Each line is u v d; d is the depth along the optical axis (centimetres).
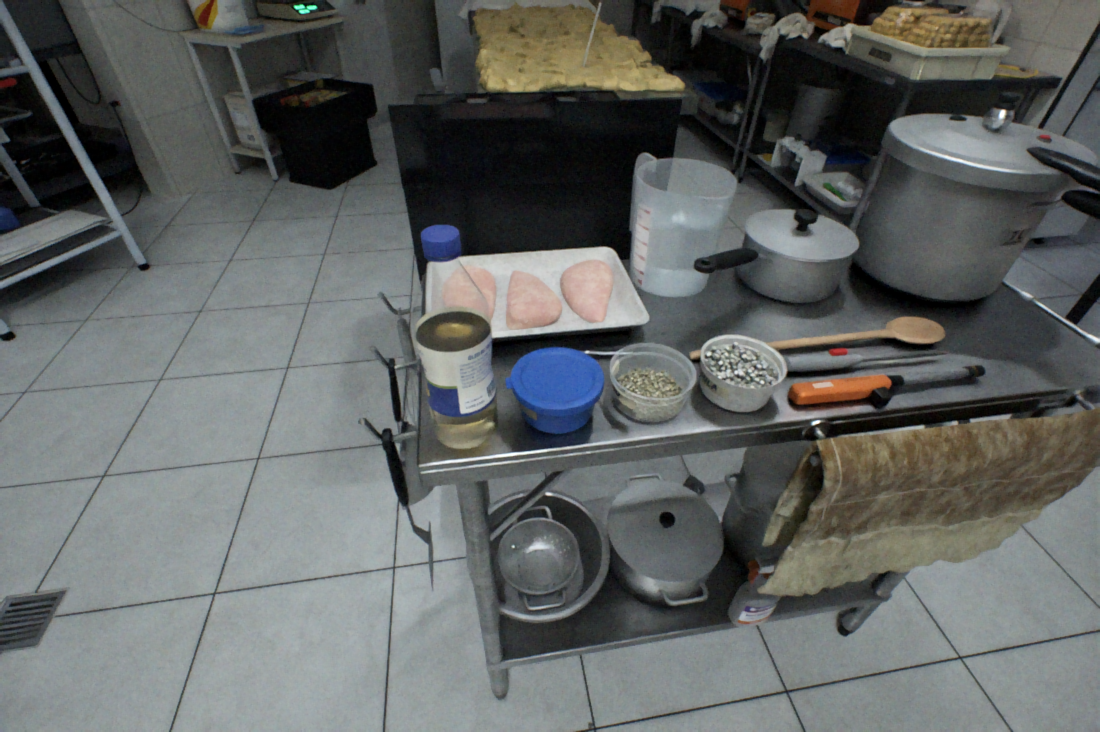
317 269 258.1
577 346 73.7
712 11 360.5
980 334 77.2
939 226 74.7
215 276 251.9
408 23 467.8
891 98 302.8
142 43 281.5
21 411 183.3
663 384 65.8
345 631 129.2
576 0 347.8
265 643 126.8
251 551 144.8
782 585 76.3
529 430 61.6
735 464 170.3
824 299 83.7
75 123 359.3
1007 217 71.2
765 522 107.8
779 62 402.8
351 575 140.1
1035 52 225.9
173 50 296.4
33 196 255.4
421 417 63.0
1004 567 144.6
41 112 402.4
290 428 179.2
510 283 80.7
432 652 125.9
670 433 61.6
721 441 63.6
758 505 107.9
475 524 71.7
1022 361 72.7
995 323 79.4
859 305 82.6
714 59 501.6
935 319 80.0
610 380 68.4
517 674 122.5
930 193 73.7
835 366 69.6
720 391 63.1
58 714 115.1
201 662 123.4
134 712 115.6
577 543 114.6
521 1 346.6
